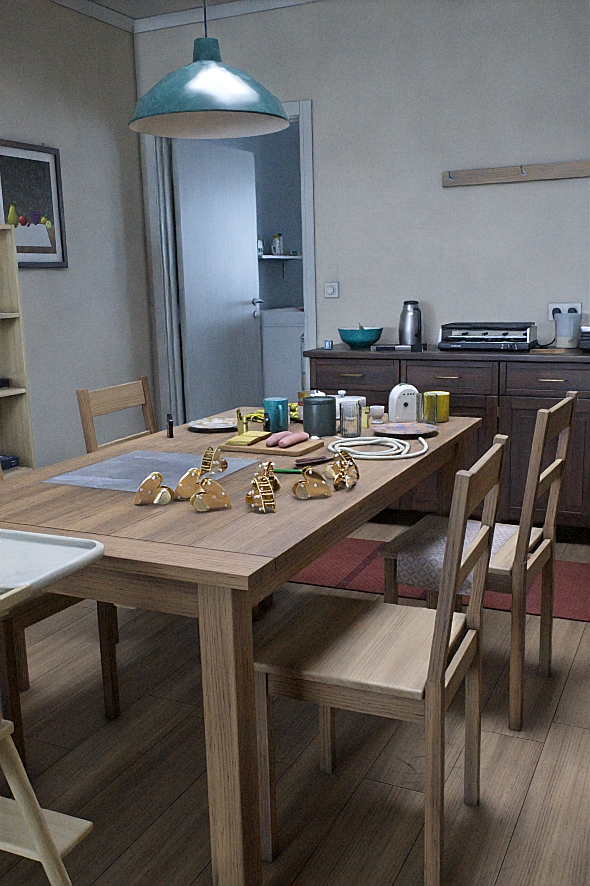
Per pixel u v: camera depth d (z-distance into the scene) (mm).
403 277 4343
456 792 2049
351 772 2142
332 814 1978
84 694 2583
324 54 4299
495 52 3950
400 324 4181
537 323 4100
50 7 4152
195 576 1437
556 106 3881
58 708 2503
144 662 2786
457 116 4077
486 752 2214
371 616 1946
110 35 4568
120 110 4683
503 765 2154
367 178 4325
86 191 4472
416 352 3925
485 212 4106
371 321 4462
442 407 2717
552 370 3679
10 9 3922
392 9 4113
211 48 1975
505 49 3929
